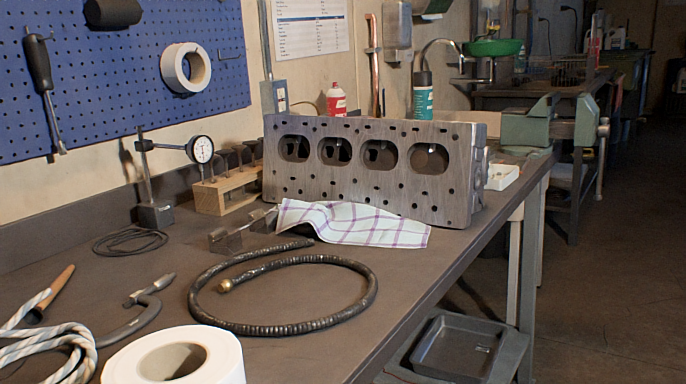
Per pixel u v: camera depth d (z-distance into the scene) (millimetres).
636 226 3440
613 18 6932
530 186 1462
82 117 1156
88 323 850
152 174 1357
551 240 3308
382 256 1023
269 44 1646
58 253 1132
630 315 2469
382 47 2311
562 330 2383
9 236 1045
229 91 1522
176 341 685
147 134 1331
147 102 1292
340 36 2017
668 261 2956
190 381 607
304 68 1852
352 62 2115
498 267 3001
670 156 4929
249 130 1647
